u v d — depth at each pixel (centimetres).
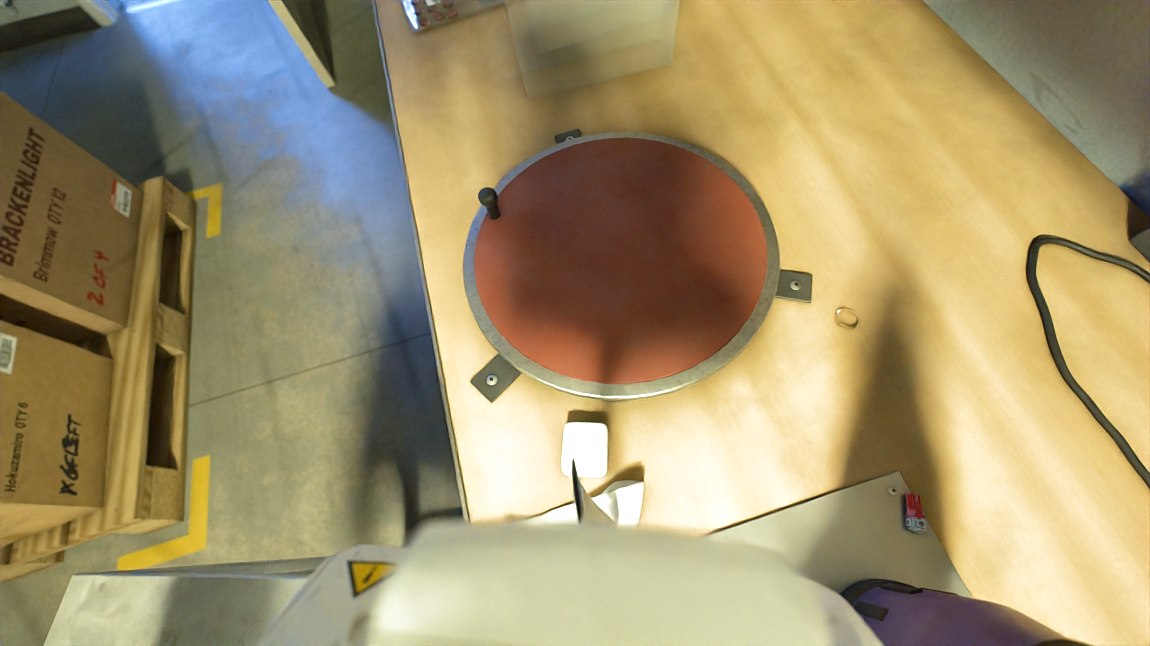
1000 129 49.0
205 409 140.3
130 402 127.1
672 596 6.2
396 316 148.9
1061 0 46.0
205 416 139.4
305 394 140.0
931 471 35.8
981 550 33.4
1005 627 20.6
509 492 37.4
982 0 52.9
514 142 53.3
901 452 36.5
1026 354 39.0
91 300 129.0
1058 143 47.7
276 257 162.2
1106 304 40.2
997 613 21.8
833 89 53.1
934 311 41.1
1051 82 48.9
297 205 171.5
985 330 40.1
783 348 40.7
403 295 151.9
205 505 128.4
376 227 164.5
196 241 167.9
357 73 200.2
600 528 7.3
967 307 41.1
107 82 210.4
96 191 141.7
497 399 40.7
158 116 198.0
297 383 141.7
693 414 38.9
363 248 161.1
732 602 6.2
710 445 37.8
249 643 42.5
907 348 39.9
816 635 6.1
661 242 43.0
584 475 36.5
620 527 7.4
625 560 6.5
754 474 36.6
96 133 196.4
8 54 225.2
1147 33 40.9
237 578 44.9
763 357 40.5
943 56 54.0
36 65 219.8
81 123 199.8
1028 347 39.2
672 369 37.9
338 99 194.1
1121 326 39.4
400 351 143.6
